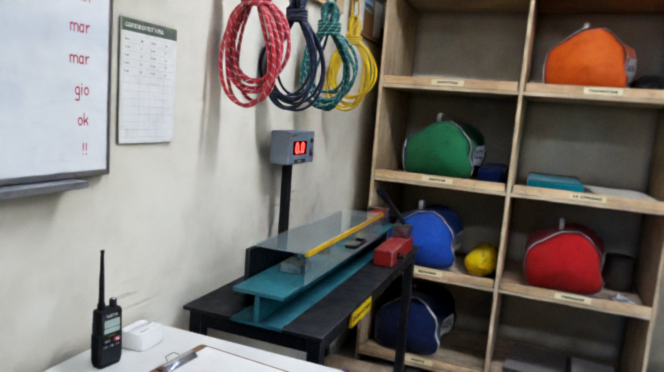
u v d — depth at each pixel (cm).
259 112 198.6
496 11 314.6
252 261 166.7
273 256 179.9
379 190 204.1
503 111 323.8
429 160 286.9
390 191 327.4
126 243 142.2
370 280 201.1
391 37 289.1
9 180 106.2
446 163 284.2
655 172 283.7
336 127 272.7
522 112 280.5
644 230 291.9
